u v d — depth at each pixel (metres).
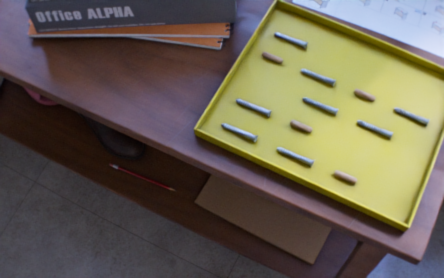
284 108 0.755
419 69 0.778
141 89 0.779
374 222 0.682
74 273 1.409
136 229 1.460
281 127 0.742
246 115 0.752
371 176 0.706
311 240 1.215
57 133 1.369
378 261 0.810
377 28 0.816
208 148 0.735
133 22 0.804
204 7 0.778
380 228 0.678
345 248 1.216
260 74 0.781
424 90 0.762
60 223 1.473
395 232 0.675
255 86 0.772
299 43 0.795
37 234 1.460
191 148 0.736
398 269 1.387
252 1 0.846
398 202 0.689
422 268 1.385
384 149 0.723
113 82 0.786
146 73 0.791
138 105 0.768
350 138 0.732
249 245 1.227
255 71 0.783
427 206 0.688
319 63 0.787
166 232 1.454
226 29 0.805
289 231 1.226
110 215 1.480
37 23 0.795
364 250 0.799
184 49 0.808
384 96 0.759
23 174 1.541
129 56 0.806
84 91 0.781
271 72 0.782
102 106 0.769
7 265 1.421
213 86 0.778
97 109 0.767
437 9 0.832
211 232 1.243
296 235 1.222
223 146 0.729
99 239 1.450
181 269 1.409
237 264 1.410
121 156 1.322
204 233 1.243
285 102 0.759
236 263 1.412
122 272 1.408
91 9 0.773
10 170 1.548
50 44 0.822
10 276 1.407
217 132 0.742
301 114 0.750
